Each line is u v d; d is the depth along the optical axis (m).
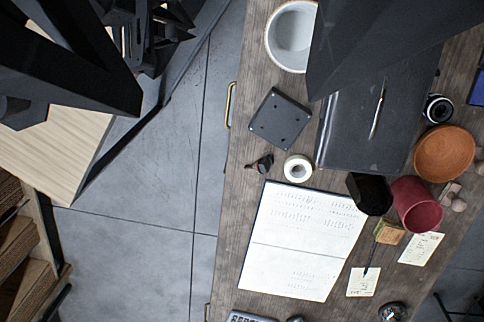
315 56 0.083
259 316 0.883
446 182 0.646
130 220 1.949
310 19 0.516
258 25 0.529
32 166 0.714
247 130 0.623
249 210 0.712
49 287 1.970
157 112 1.360
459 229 0.703
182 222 1.923
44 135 0.672
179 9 0.405
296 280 0.792
